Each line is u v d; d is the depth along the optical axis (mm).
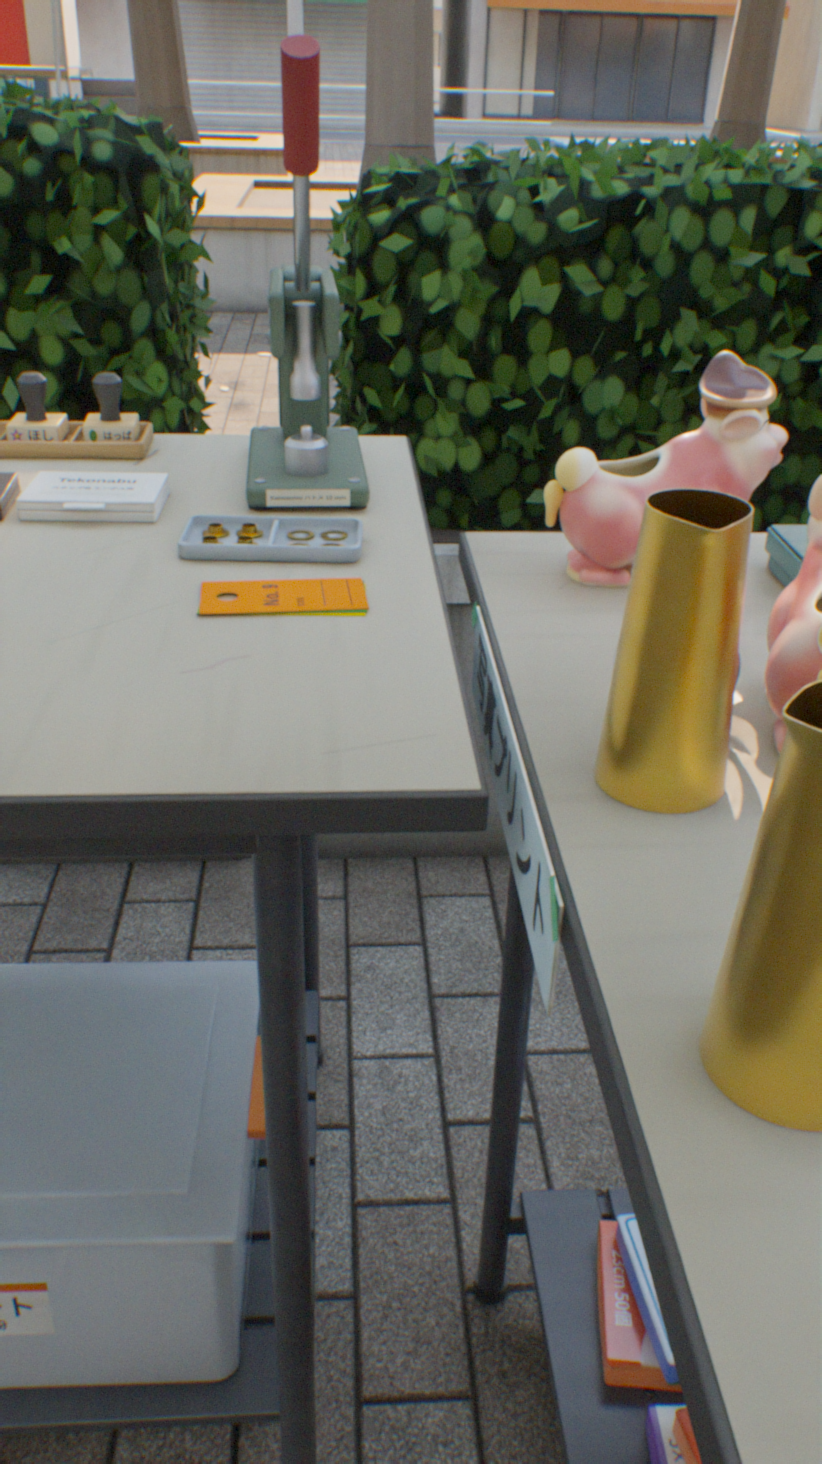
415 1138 1252
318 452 871
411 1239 1143
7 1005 983
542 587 753
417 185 1408
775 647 560
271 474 879
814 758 324
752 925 357
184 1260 818
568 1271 980
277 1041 650
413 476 952
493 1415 995
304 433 873
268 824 536
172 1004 990
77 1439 968
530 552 808
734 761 567
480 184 1386
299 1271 746
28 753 555
